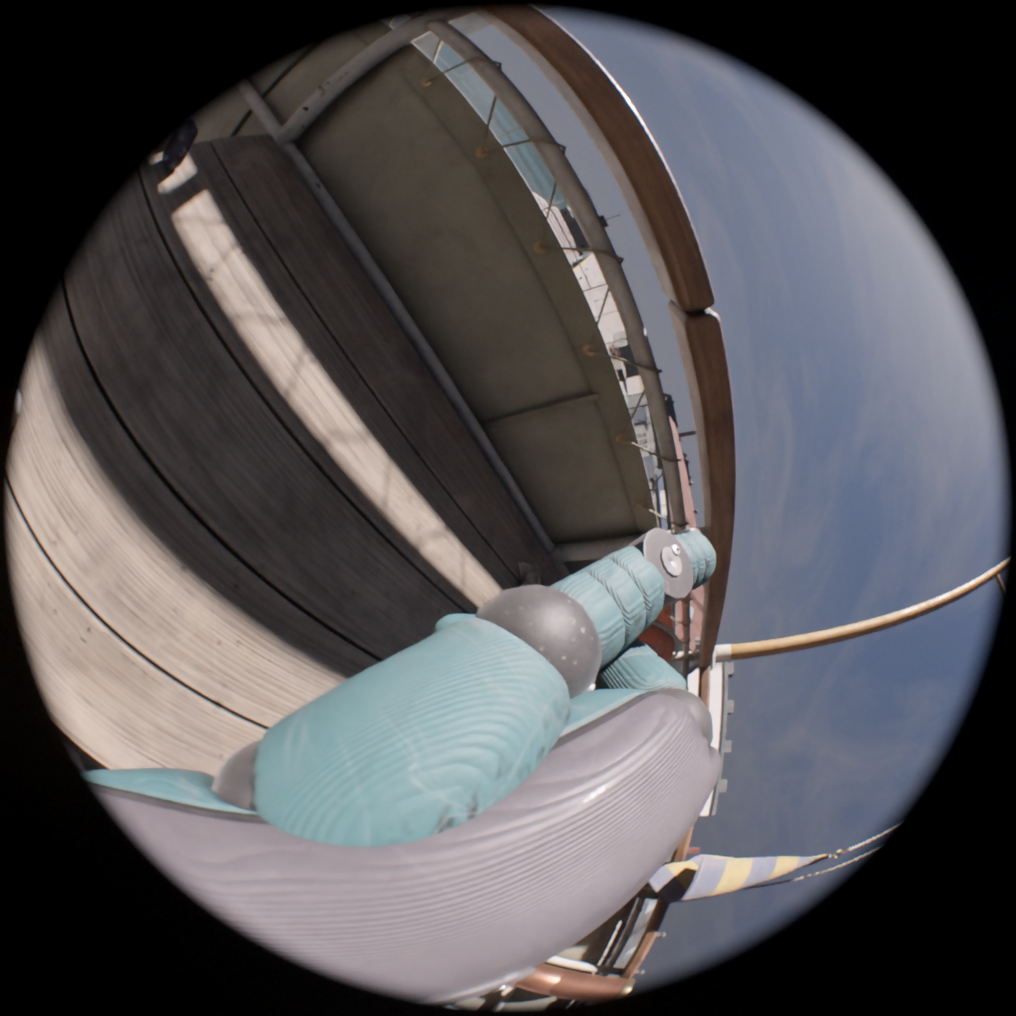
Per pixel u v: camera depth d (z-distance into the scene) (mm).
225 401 164
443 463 384
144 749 60
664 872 369
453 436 407
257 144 107
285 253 193
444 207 260
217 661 136
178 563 127
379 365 307
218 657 137
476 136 179
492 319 371
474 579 404
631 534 598
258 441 190
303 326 223
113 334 70
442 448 386
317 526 232
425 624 318
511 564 487
